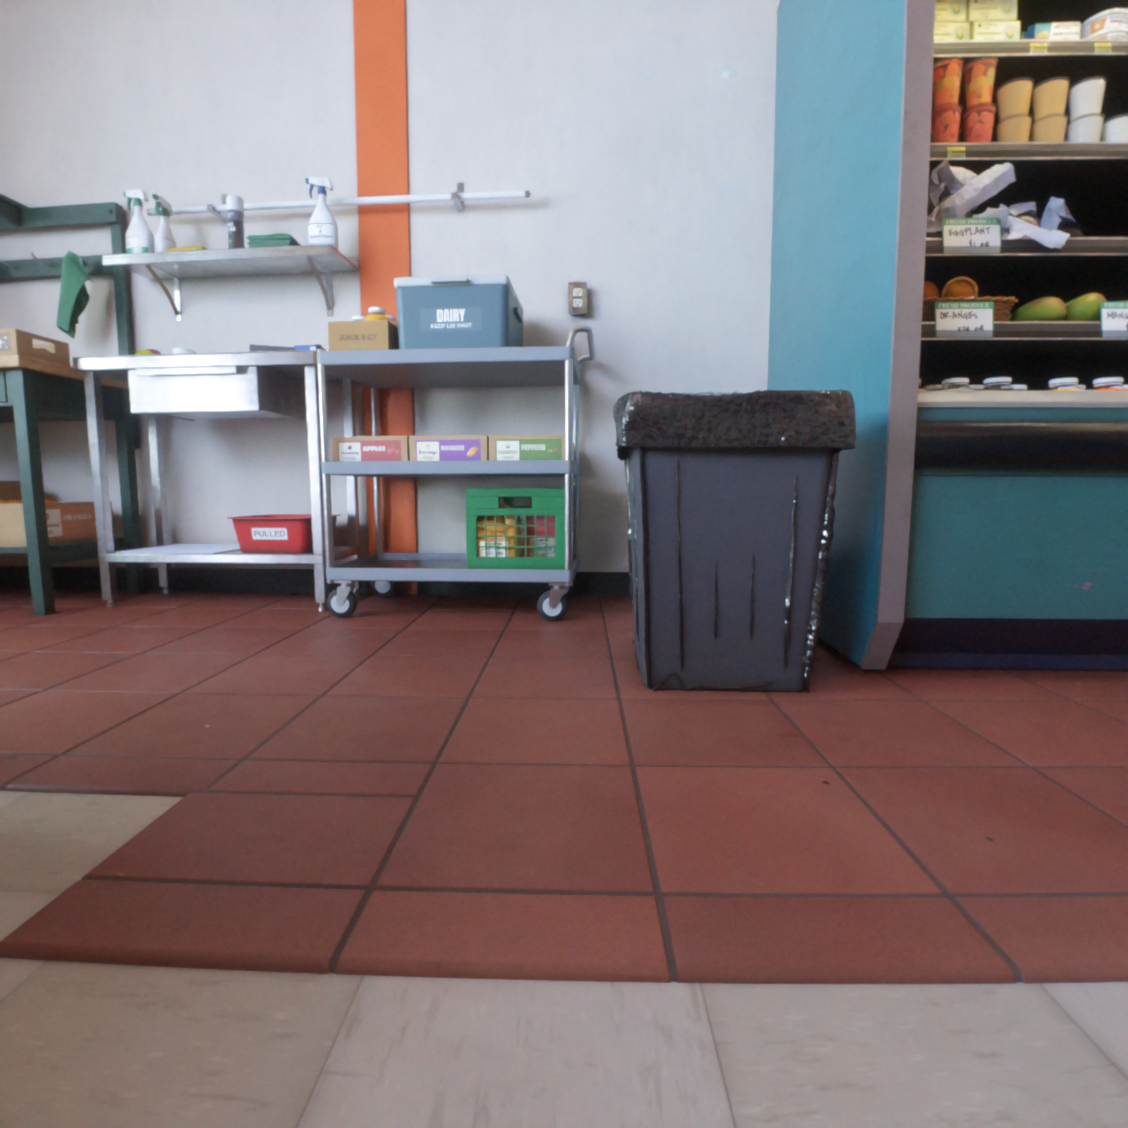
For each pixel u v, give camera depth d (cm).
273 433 249.8
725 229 228.2
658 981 54.7
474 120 229.9
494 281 192.7
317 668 148.6
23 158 243.8
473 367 199.8
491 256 235.4
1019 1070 45.4
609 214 230.5
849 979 54.3
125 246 245.1
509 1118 42.5
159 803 85.9
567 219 231.8
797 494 123.6
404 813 82.0
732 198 226.7
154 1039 48.3
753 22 218.8
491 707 122.1
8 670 145.3
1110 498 130.2
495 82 227.7
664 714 118.2
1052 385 144.0
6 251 248.9
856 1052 47.4
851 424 118.0
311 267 227.9
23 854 73.1
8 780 90.0
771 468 123.1
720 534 126.0
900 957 56.0
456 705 123.3
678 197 228.0
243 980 54.6
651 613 130.0
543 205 231.8
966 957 55.8
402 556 248.1
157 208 223.3
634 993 53.5
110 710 119.3
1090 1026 49.1
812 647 127.3
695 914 62.3
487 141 230.5
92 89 238.5
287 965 55.8
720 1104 43.4
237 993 53.2
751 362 233.2
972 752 100.1
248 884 67.0
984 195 146.2
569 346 188.3
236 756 99.3
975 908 62.5
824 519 124.6
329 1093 44.2
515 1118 42.5
